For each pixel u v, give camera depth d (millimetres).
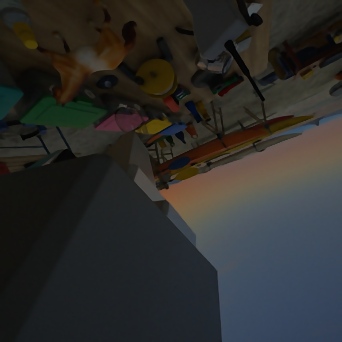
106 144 3295
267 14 582
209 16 314
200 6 319
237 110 4923
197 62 601
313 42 2188
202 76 755
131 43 358
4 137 1838
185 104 1038
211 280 52
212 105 3322
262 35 685
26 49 382
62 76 355
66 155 92
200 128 5244
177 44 549
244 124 8274
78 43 416
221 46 338
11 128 1743
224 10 297
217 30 314
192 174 3294
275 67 2488
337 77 5520
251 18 410
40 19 339
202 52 344
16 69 417
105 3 358
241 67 331
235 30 310
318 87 6639
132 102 779
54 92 371
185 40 546
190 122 4149
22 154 2353
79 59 340
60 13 343
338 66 4712
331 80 6318
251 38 675
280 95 5295
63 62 342
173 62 626
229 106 4187
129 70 560
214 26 315
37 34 362
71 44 412
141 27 442
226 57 572
